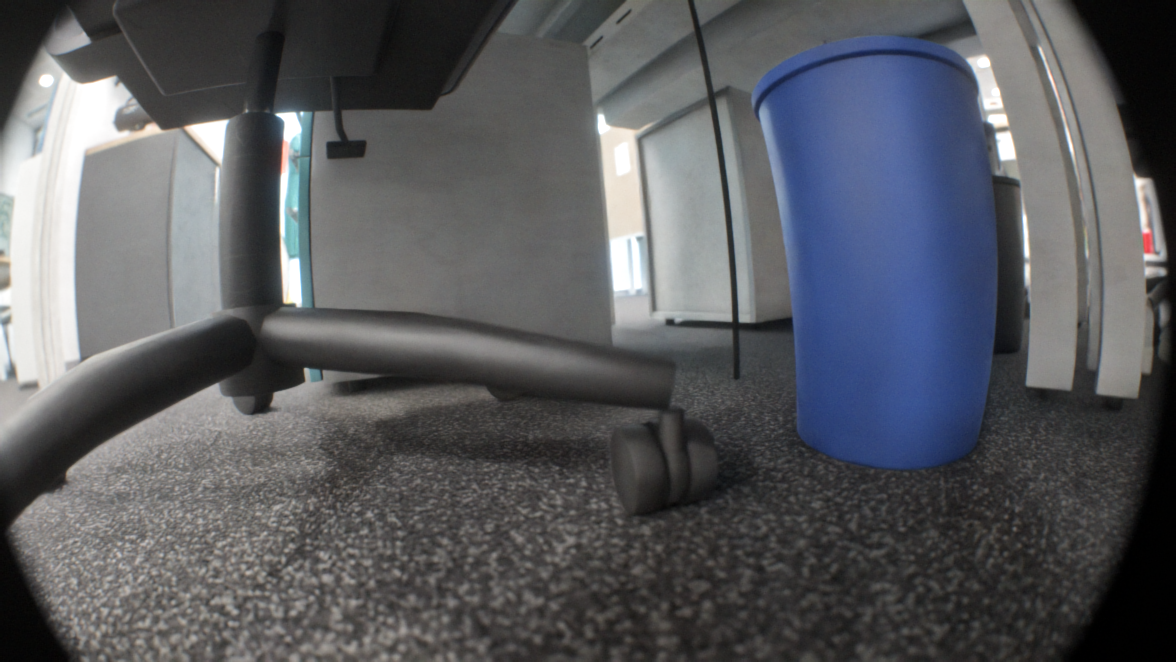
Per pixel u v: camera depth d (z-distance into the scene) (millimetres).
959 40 503
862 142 191
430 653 119
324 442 359
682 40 730
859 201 203
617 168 4182
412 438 373
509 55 634
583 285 719
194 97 292
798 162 238
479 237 637
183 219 1080
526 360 206
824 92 201
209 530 177
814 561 149
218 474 262
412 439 370
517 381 209
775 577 146
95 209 796
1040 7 116
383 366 221
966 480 167
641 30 628
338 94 366
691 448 209
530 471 291
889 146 180
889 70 166
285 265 1963
